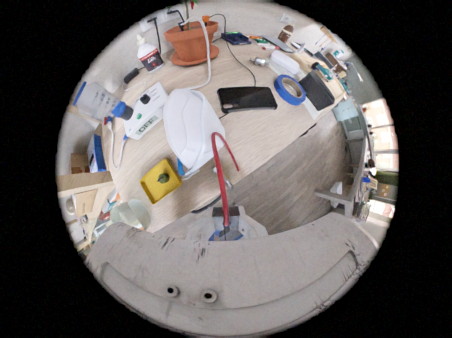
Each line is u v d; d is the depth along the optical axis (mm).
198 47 135
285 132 229
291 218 1246
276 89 217
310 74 150
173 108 88
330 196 920
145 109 148
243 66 211
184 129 103
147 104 147
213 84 206
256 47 211
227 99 202
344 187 1442
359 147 1034
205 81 203
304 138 1219
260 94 209
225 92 200
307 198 1265
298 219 1265
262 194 1175
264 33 194
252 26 143
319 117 244
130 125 145
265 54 216
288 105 228
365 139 671
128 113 129
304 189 1248
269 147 225
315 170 1263
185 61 186
